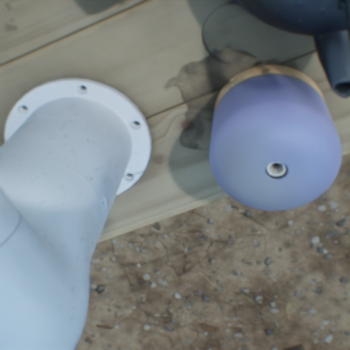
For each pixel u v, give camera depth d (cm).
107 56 58.5
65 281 37.4
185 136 61.2
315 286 168.7
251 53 57.3
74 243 40.9
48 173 44.5
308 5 44.2
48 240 40.1
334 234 161.7
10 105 61.2
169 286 172.3
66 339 36.4
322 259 165.1
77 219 42.7
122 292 174.4
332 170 47.3
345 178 155.1
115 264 170.7
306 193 47.6
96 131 53.9
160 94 59.6
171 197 64.1
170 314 176.3
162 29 57.0
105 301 176.1
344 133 59.9
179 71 58.5
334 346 176.5
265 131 45.9
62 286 36.9
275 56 57.3
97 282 173.6
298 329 175.1
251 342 178.3
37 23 57.7
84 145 50.6
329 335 175.0
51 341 35.6
